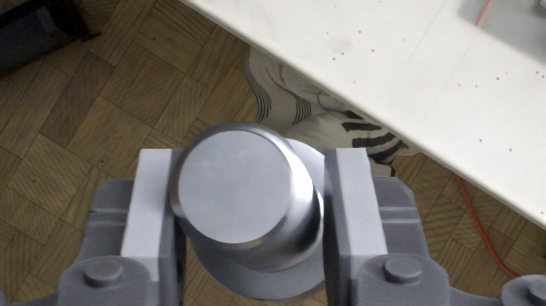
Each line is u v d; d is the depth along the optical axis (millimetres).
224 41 1375
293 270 207
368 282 151
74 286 147
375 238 163
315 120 630
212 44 1373
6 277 1362
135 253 156
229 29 481
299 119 906
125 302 144
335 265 167
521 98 492
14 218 1358
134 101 1366
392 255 157
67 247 1369
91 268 148
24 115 1350
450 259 1434
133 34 1359
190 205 163
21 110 1349
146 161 181
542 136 495
